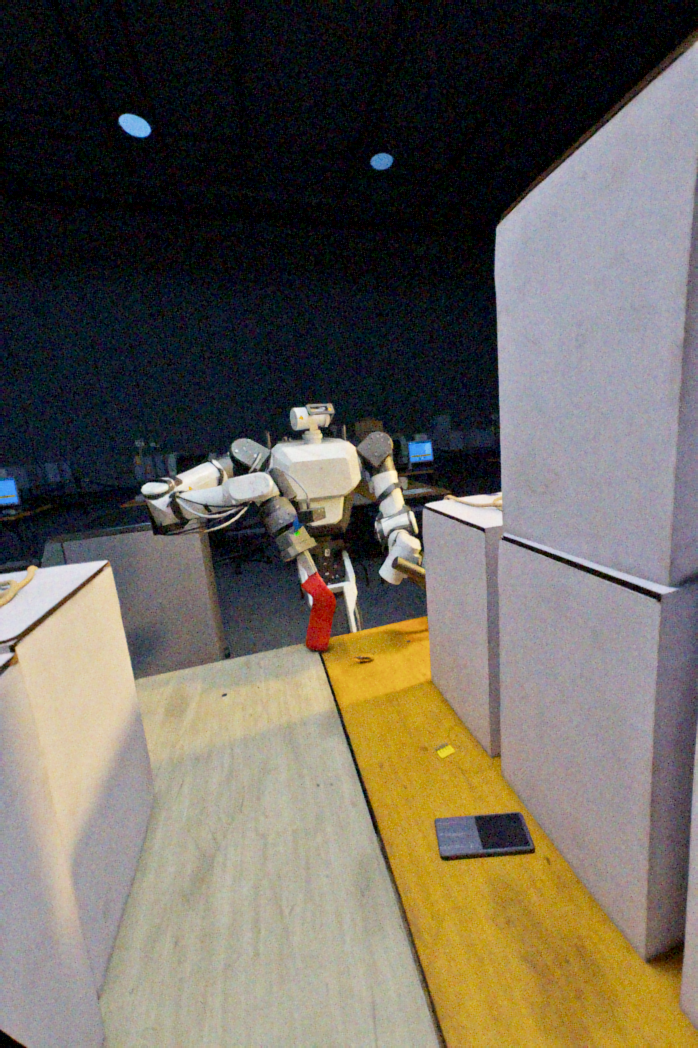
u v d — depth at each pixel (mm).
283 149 10715
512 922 467
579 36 8299
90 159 9965
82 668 471
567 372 430
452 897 494
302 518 991
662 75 308
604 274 373
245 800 648
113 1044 397
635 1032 380
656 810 392
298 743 761
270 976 438
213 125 9776
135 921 499
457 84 9142
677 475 336
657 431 345
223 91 8884
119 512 2076
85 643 485
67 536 1614
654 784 386
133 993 435
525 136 8667
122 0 7026
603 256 372
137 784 590
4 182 11363
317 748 746
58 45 7716
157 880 542
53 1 6797
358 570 3836
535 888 498
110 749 515
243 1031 400
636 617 374
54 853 353
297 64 8380
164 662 1818
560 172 405
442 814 599
